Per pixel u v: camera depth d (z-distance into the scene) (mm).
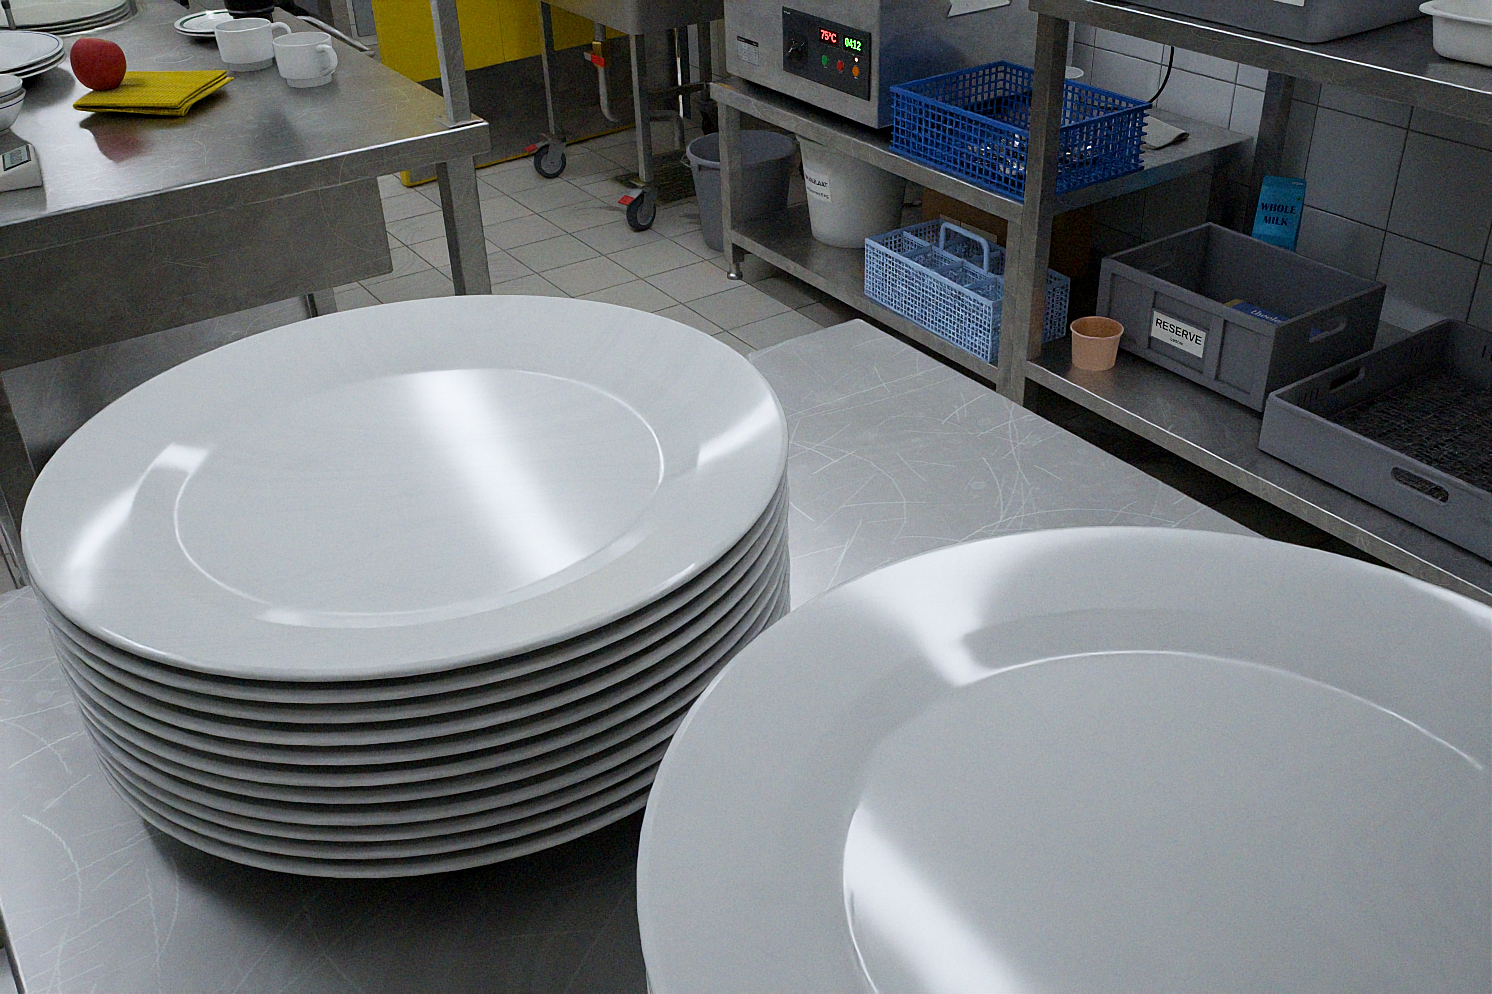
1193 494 2696
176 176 1677
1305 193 2894
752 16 3228
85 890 475
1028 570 432
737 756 366
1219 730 383
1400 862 342
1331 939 323
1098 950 322
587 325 612
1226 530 636
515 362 603
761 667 393
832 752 375
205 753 440
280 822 446
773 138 3832
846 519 654
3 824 502
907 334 3079
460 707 419
